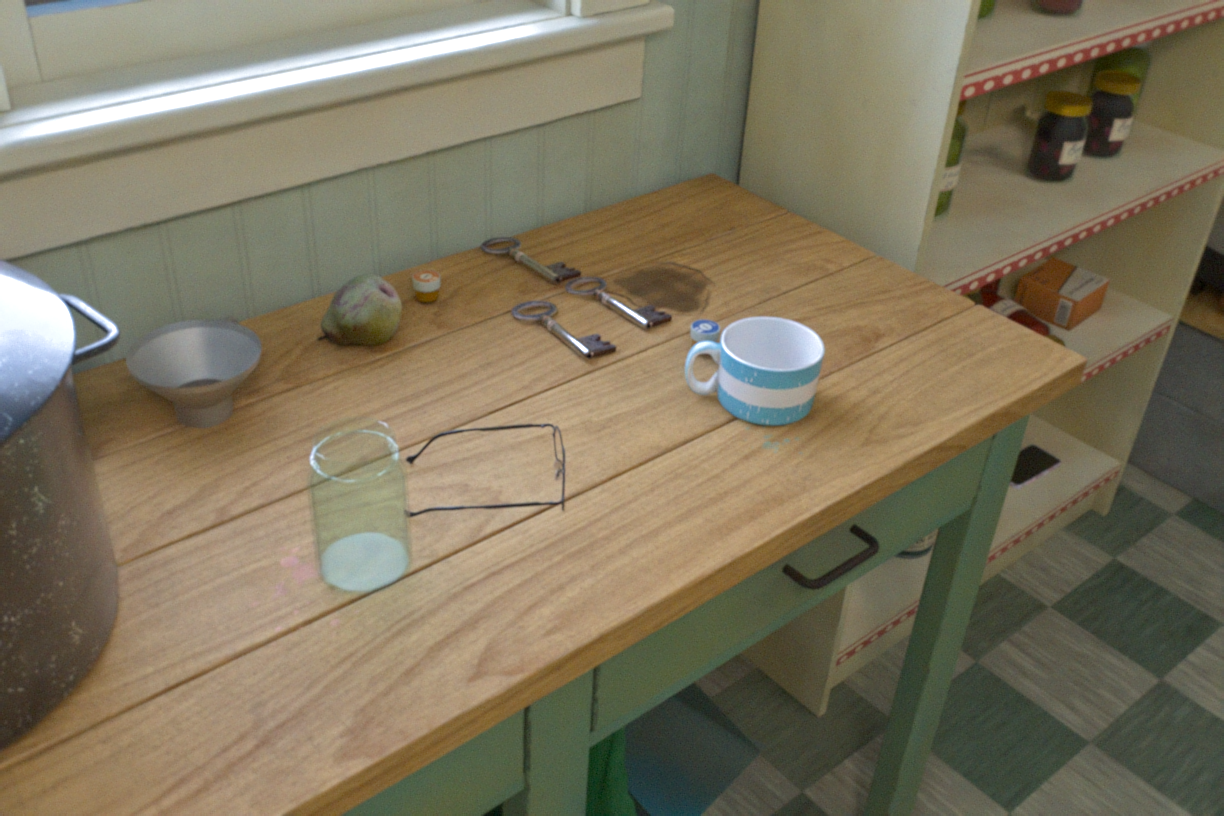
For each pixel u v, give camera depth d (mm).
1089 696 2108
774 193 1704
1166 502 2575
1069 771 1971
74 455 829
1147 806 1922
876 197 1565
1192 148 2081
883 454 1166
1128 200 1889
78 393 1182
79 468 839
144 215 1191
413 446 1139
